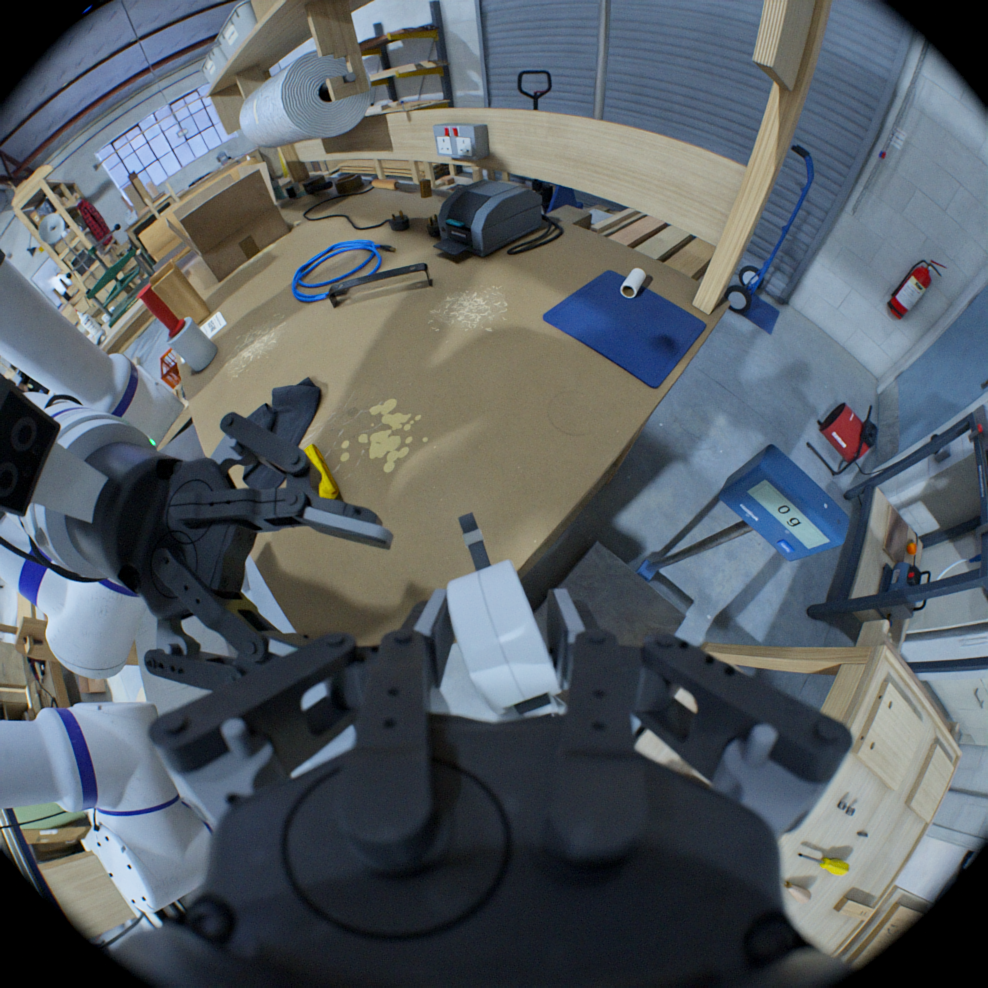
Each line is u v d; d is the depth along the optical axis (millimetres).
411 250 621
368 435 427
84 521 81
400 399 447
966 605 425
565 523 1089
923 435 836
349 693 74
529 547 353
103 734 179
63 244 1411
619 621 1033
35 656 343
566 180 524
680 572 1151
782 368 1526
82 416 96
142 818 148
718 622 1053
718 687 53
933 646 552
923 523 818
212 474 126
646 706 71
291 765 52
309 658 69
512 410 425
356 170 3283
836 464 1253
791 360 1551
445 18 1263
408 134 633
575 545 1233
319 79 402
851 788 197
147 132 1949
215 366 537
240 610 115
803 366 1530
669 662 66
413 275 575
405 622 103
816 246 1271
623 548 1212
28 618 331
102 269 2128
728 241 361
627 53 1037
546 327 485
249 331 568
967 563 498
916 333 1010
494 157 572
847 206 934
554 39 1166
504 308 510
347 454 417
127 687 989
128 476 96
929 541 763
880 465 1152
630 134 362
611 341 461
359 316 535
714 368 1539
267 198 644
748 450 1332
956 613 464
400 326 511
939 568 665
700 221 413
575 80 1427
